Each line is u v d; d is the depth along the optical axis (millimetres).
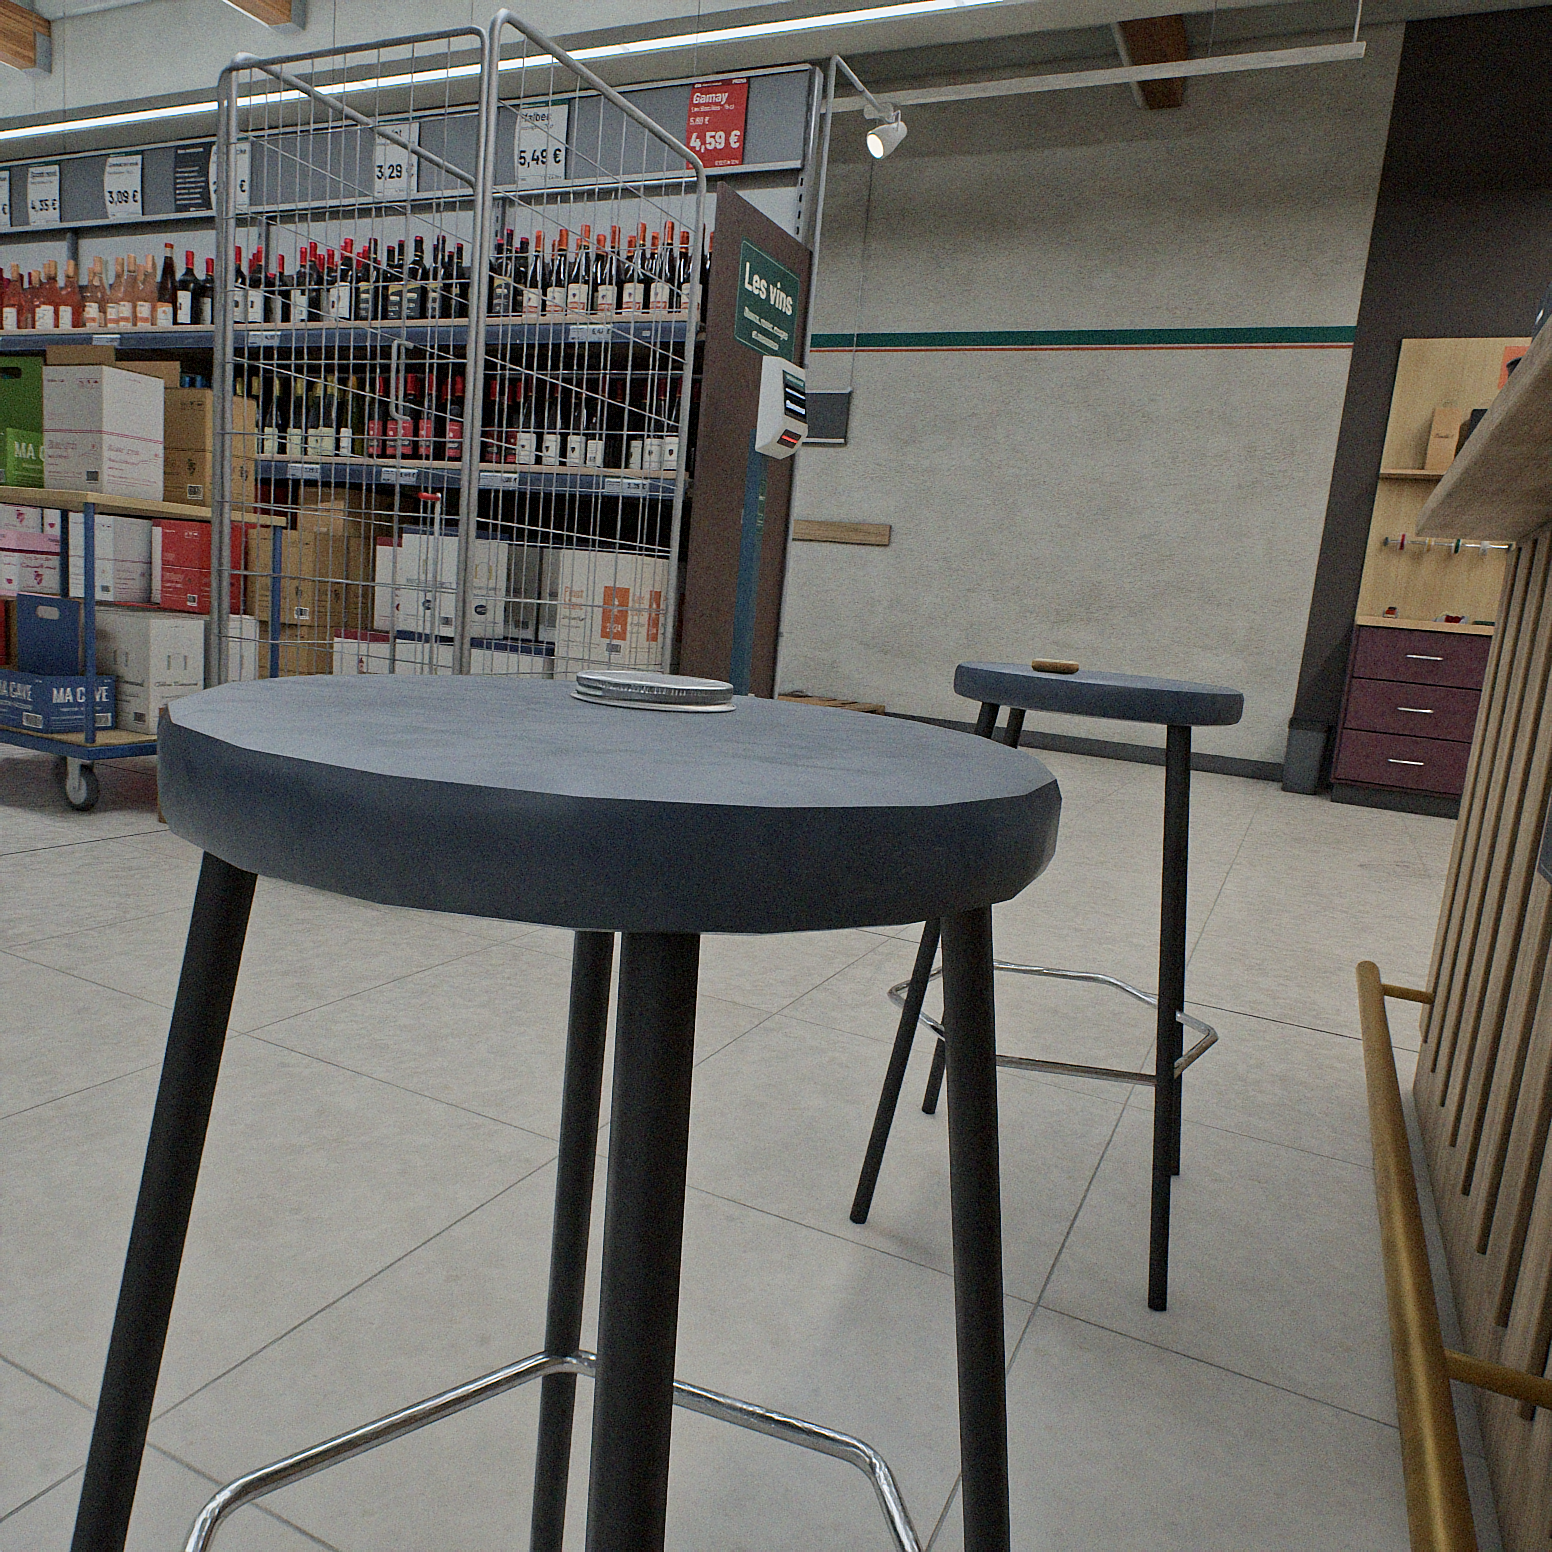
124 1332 438
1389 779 5397
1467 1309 1215
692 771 324
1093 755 6602
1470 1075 1348
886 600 7051
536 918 291
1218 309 6083
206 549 4038
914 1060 1846
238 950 426
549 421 3609
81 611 3167
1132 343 6283
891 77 6679
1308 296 5896
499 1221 1274
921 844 318
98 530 4259
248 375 4805
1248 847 4089
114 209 5073
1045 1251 1317
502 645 3519
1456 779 5279
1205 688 1247
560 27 5445
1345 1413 1084
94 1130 1388
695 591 3435
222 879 415
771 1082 1710
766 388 3211
